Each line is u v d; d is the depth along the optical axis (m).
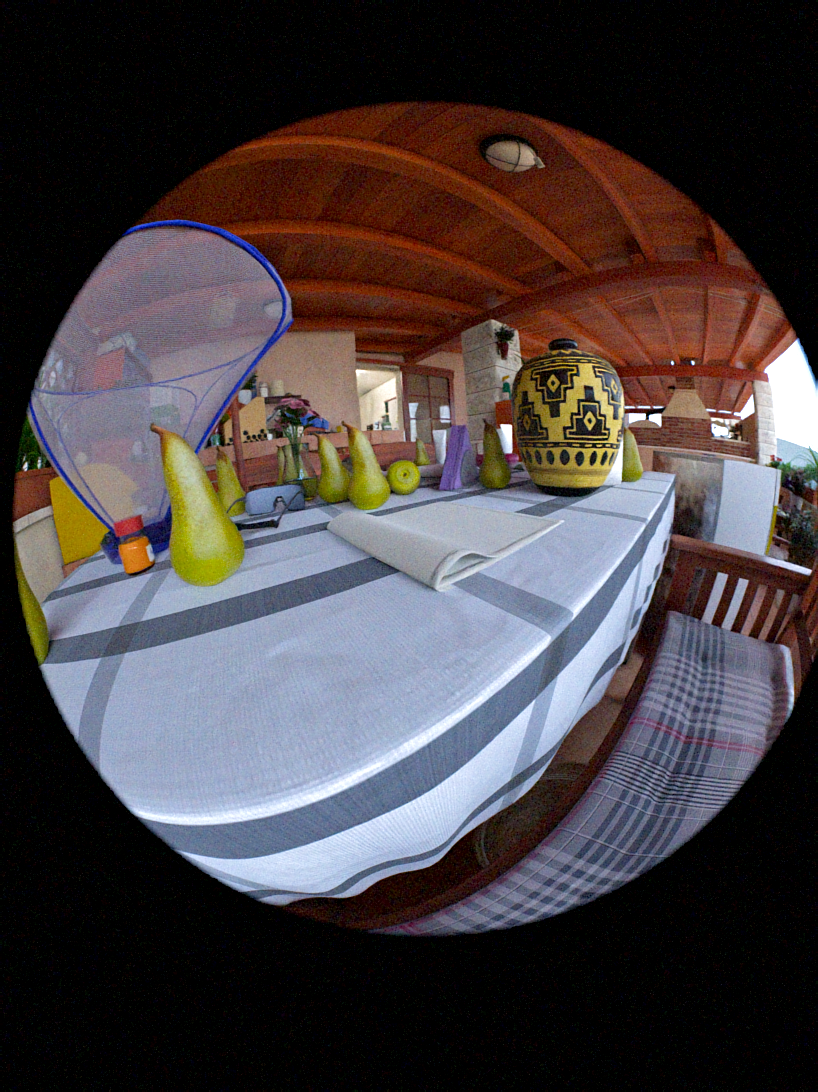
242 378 0.269
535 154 0.314
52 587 0.249
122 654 0.079
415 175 0.522
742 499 0.497
